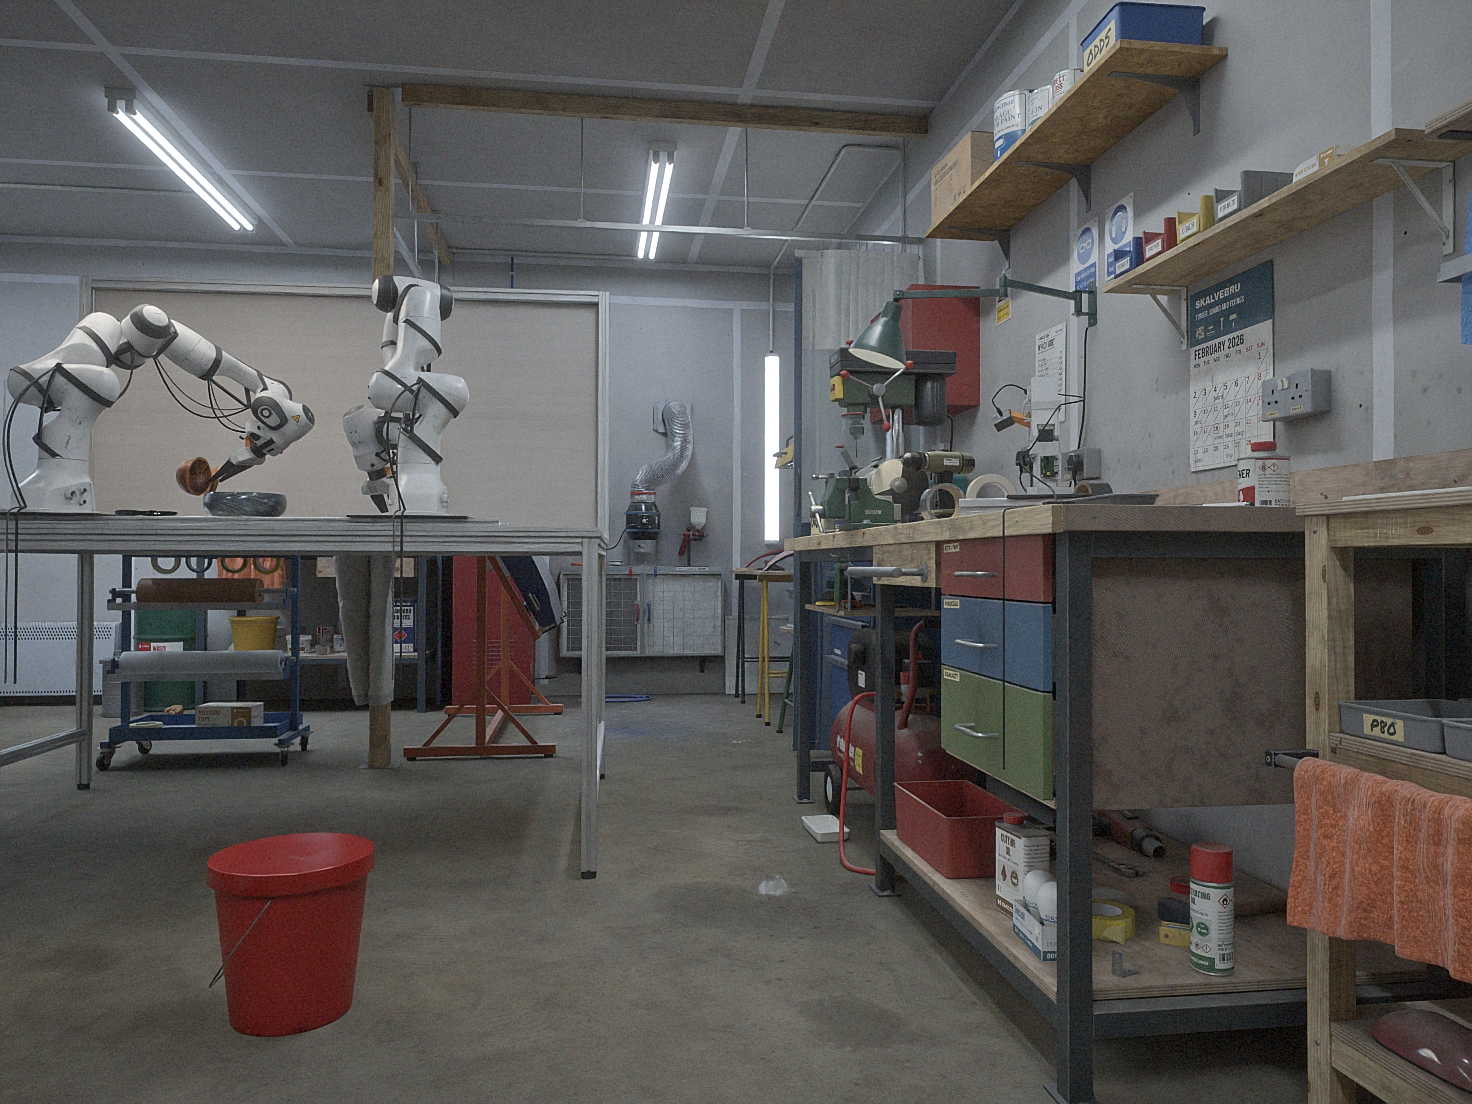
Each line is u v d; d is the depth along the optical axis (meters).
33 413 5.982
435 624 6.281
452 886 2.583
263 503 3.009
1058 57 3.161
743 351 6.565
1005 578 1.741
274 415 3.123
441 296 2.865
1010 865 1.899
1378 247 1.871
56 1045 1.725
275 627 5.696
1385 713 1.356
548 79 4.047
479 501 3.890
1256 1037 1.766
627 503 6.451
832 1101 1.552
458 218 4.166
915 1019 1.833
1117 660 1.593
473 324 3.895
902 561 2.297
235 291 3.777
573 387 3.933
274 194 5.316
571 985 1.977
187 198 5.377
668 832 3.111
